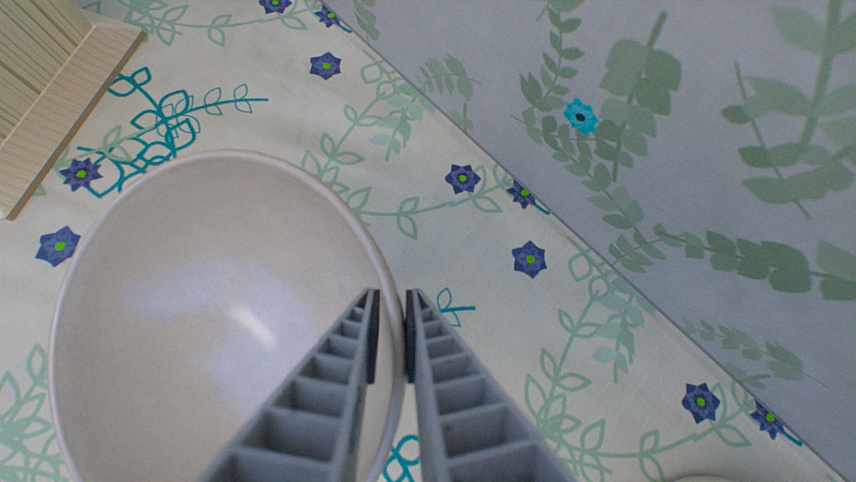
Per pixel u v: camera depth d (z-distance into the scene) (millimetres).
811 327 220
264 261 173
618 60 197
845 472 281
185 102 336
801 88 151
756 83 160
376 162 334
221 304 175
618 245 296
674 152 209
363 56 366
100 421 144
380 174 331
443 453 58
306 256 168
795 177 173
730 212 209
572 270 320
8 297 277
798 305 216
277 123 337
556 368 295
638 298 317
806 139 161
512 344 297
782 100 158
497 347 296
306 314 176
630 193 252
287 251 169
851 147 151
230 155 127
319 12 377
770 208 191
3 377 262
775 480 284
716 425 292
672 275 275
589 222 304
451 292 306
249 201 153
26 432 254
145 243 153
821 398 250
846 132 149
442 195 330
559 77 231
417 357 99
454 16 261
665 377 300
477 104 307
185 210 152
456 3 252
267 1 376
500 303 306
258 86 347
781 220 191
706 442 288
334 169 329
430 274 308
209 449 155
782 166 174
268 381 173
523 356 295
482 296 307
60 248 290
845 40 133
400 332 109
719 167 196
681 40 170
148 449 148
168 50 350
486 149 341
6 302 276
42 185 303
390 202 324
